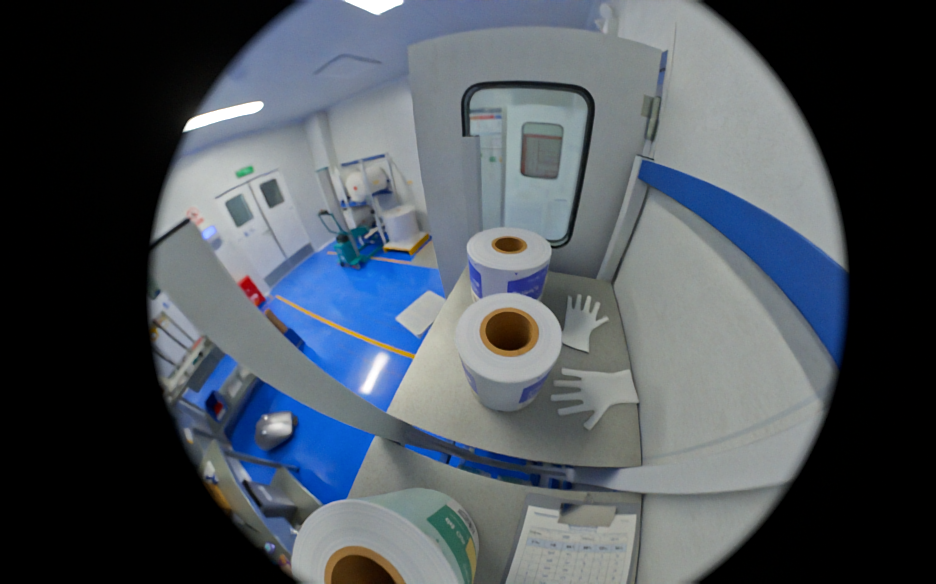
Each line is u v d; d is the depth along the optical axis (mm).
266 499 380
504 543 174
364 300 2437
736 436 108
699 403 191
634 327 464
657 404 291
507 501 230
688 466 129
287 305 2293
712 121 167
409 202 3466
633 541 143
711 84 135
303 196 2893
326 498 762
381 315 2250
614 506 200
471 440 312
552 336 290
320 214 2244
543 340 285
